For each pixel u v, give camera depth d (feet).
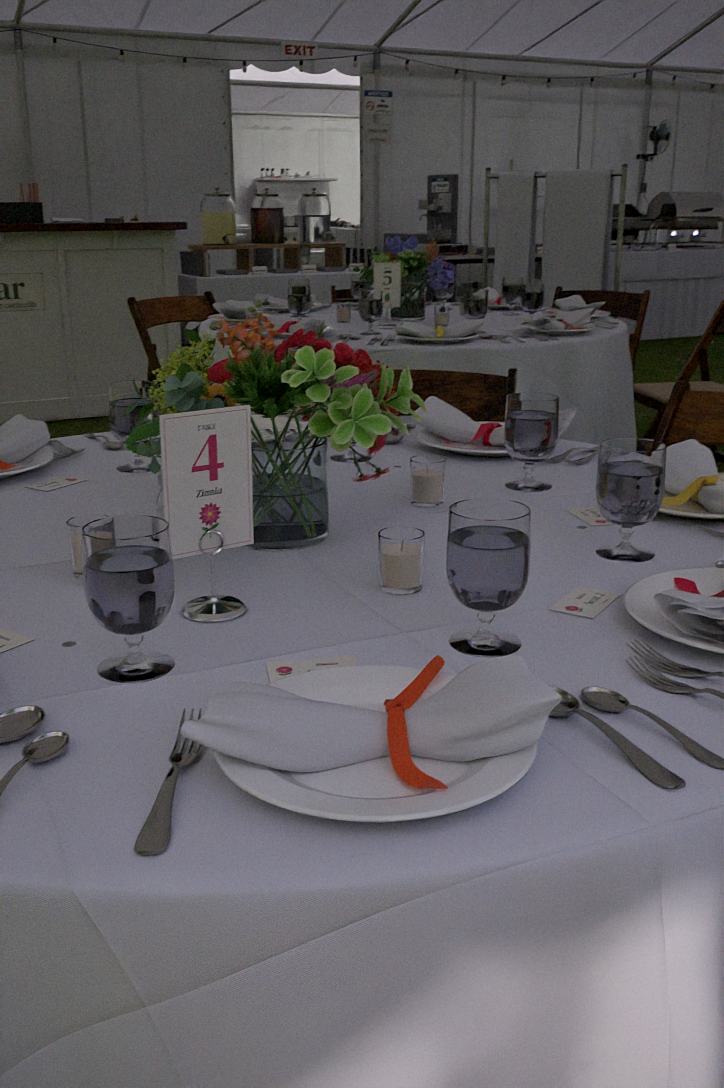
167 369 4.444
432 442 6.049
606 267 17.703
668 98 35.880
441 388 8.769
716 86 36.598
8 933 2.321
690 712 3.003
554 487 5.366
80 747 2.820
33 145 27.568
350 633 3.560
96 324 19.528
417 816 2.371
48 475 5.626
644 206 36.657
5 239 18.404
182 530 3.599
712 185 37.725
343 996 2.308
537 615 3.710
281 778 2.552
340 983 2.303
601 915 2.446
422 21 29.871
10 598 3.882
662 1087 2.532
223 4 27.259
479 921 2.355
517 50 32.623
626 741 2.768
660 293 30.647
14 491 5.317
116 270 19.422
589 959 2.468
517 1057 2.512
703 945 2.516
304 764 2.607
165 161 29.164
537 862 2.365
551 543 4.489
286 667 3.289
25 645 3.470
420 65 31.633
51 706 3.050
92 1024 2.391
